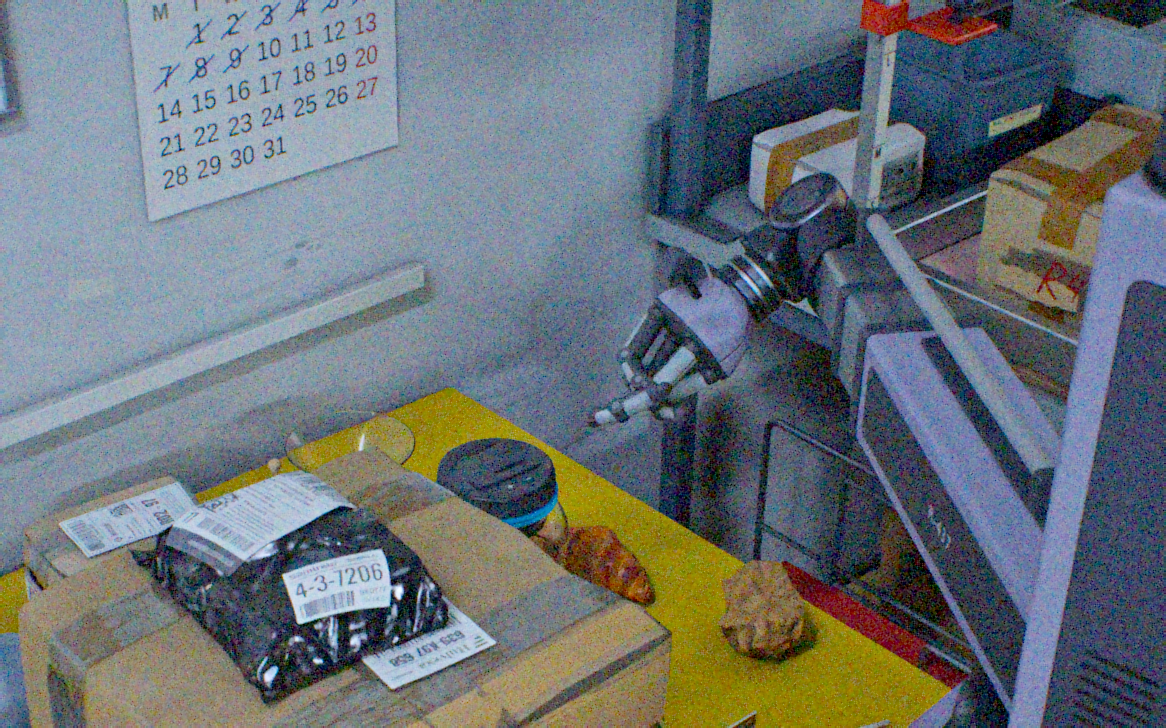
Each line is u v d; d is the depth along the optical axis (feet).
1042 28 7.927
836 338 5.159
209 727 3.632
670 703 5.825
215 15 6.022
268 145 6.371
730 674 5.939
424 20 6.591
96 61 5.828
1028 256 6.727
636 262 7.855
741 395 8.721
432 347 7.294
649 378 5.561
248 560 3.825
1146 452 2.940
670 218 7.618
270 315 6.699
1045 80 7.703
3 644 5.638
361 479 4.316
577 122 7.287
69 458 6.399
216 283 6.489
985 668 4.210
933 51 8.049
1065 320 6.746
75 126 5.877
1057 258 6.651
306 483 4.016
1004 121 7.672
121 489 6.600
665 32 7.391
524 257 7.412
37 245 5.968
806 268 5.426
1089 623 3.149
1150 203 2.774
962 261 7.245
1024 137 7.810
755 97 7.706
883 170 7.492
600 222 7.610
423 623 3.829
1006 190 6.711
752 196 7.659
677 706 5.814
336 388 7.058
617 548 6.219
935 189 7.851
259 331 6.632
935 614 8.693
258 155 6.362
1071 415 3.012
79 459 6.428
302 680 3.705
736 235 7.470
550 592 3.974
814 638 6.088
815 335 7.269
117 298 6.250
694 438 8.151
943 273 6.804
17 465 6.274
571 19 7.039
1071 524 3.097
